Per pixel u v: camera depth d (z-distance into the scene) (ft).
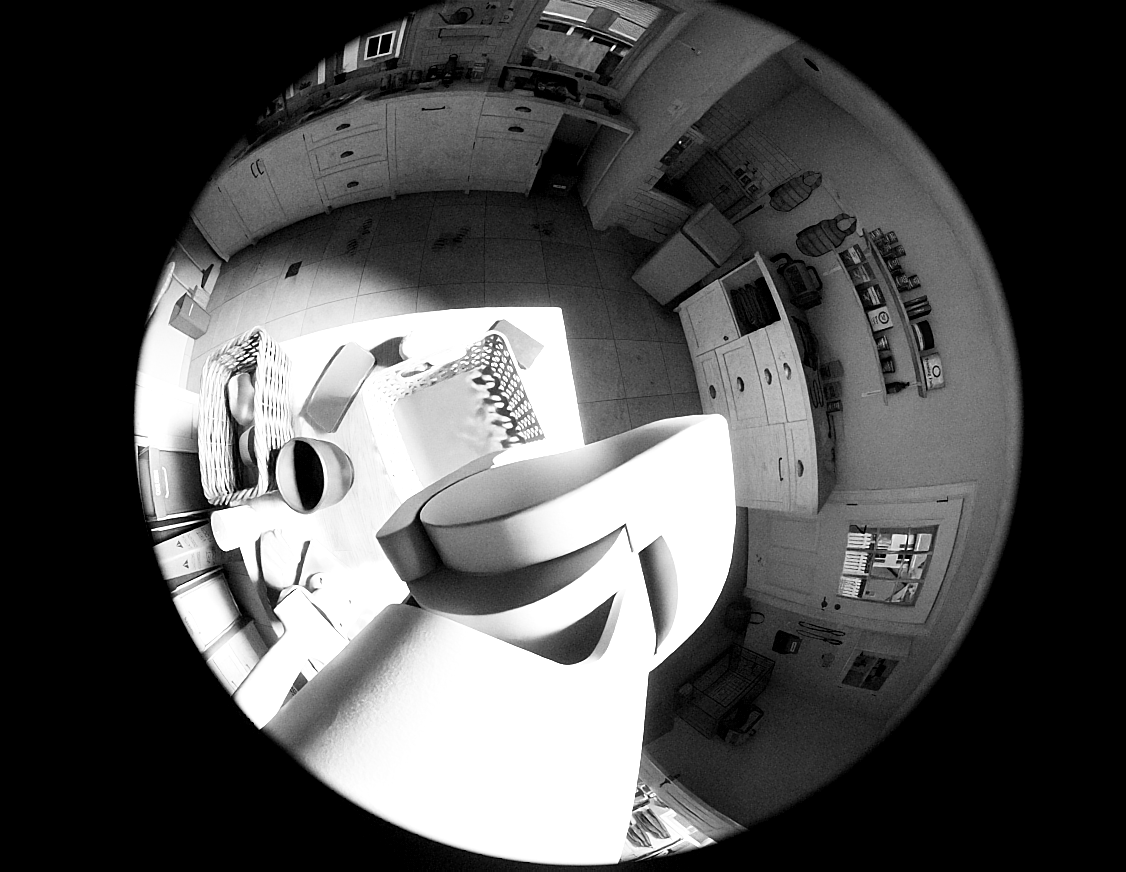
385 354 1.116
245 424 0.572
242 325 1.803
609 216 5.212
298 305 2.640
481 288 4.309
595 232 5.652
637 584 0.174
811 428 3.309
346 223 3.049
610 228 5.776
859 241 2.224
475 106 1.928
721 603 5.836
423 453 1.137
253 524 0.532
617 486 0.165
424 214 3.898
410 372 1.170
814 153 1.848
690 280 4.943
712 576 0.239
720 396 5.294
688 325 5.807
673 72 1.388
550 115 2.560
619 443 0.229
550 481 0.180
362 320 3.321
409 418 1.128
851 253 2.420
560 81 2.180
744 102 1.984
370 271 3.389
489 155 3.356
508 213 4.734
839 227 2.525
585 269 5.316
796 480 3.696
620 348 5.352
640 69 1.732
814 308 3.943
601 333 5.215
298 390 0.855
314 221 2.581
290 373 0.811
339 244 3.020
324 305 2.947
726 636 5.895
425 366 1.207
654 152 3.136
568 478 0.176
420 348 1.077
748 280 4.587
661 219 5.516
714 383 5.427
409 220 3.748
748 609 5.334
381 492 1.031
